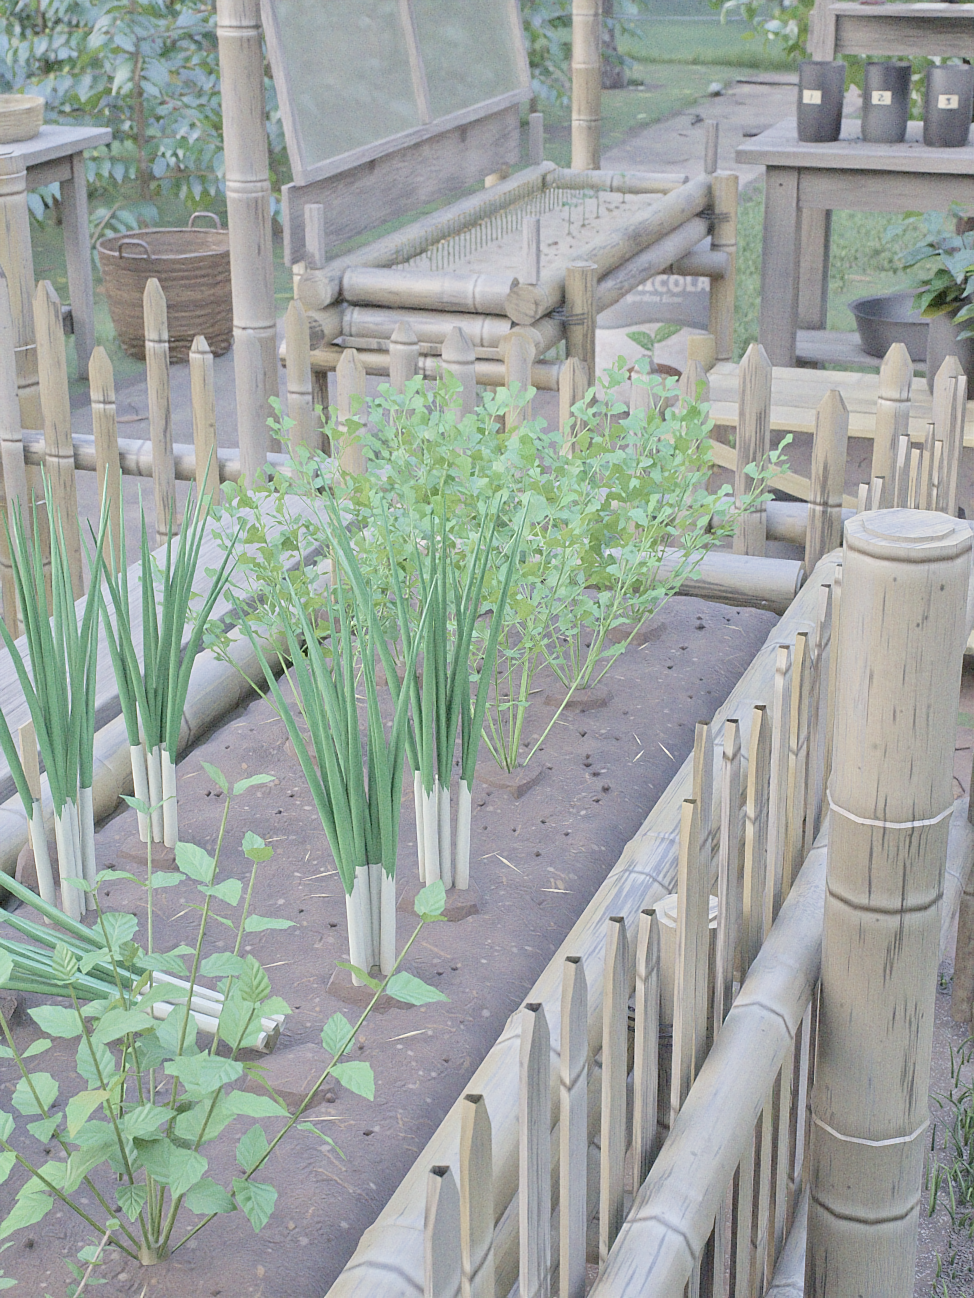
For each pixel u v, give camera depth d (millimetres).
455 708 1915
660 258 5257
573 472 2178
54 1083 1480
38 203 7471
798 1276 2119
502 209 5545
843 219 9166
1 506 3508
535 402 6485
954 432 2813
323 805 1761
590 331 4556
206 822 2159
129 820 2166
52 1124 1434
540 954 1940
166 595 2004
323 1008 1825
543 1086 1328
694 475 2503
